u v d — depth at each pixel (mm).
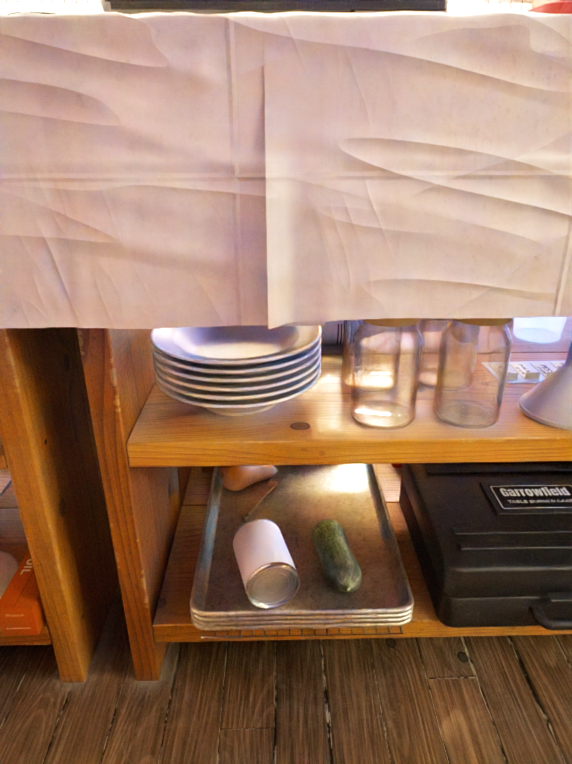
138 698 893
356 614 808
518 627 886
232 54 510
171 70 514
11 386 694
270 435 749
